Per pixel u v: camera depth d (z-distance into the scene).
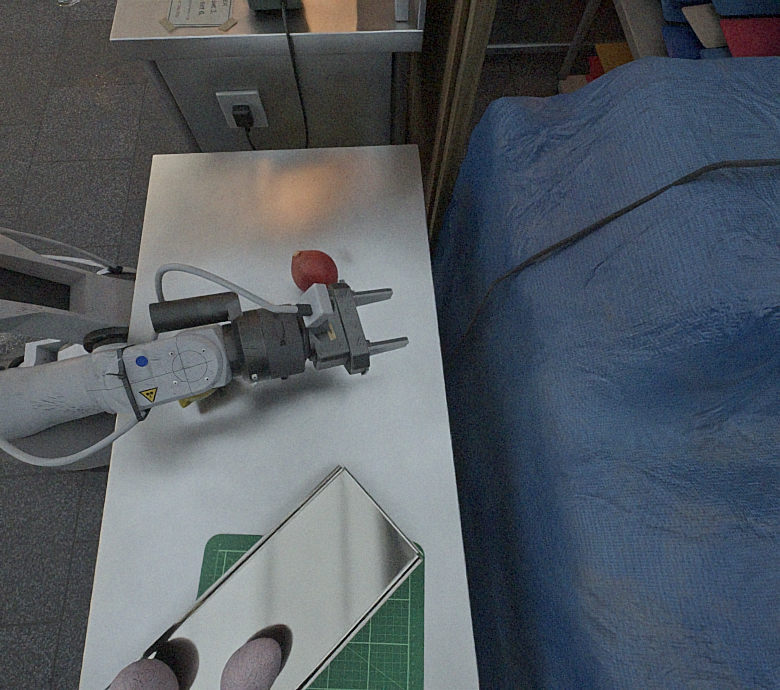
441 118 0.909
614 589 0.471
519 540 0.662
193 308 0.474
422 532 0.590
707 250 0.434
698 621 0.428
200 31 0.745
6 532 1.250
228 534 0.583
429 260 0.731
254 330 0.480
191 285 0.706
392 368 0.667
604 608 0.472
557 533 0.542
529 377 0.602
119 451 0.618
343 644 0.510
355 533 0.578
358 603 0.549
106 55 1.879
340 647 0.510
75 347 1.057
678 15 1.278
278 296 0.703
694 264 0.439
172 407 0.640
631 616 0.458
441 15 0.913
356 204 0.765
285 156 0.797
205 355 0.447
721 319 0.429
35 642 1.162
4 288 0.725
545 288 0.596
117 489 0.601
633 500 0.494
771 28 1.036
